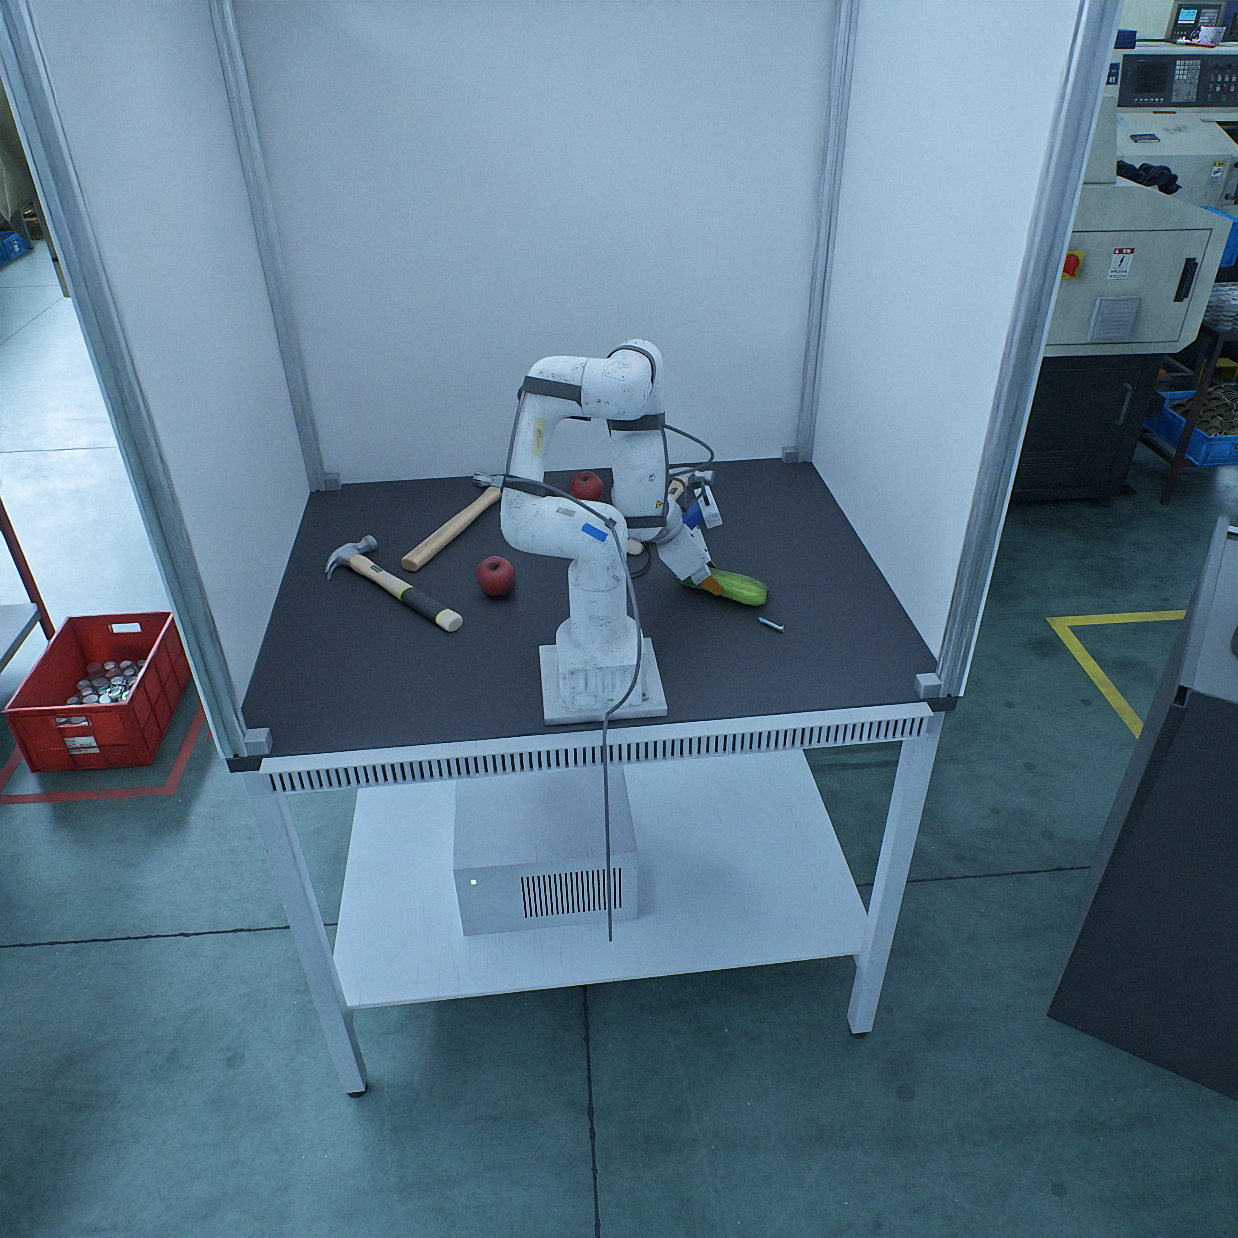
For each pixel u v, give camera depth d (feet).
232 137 5.211
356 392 6.263
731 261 6.087
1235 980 5.554
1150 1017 6.014
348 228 5.705
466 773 4.466
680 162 5.726
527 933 6.143
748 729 4.533
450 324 6.094
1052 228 3.498
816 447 6.705
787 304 6.285
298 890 4.943
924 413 4.862
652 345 4.551
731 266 6.105
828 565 5.704
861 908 6.287
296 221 5.648
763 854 6.668
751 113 5.622
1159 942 5.705
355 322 6.014
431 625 5.222
